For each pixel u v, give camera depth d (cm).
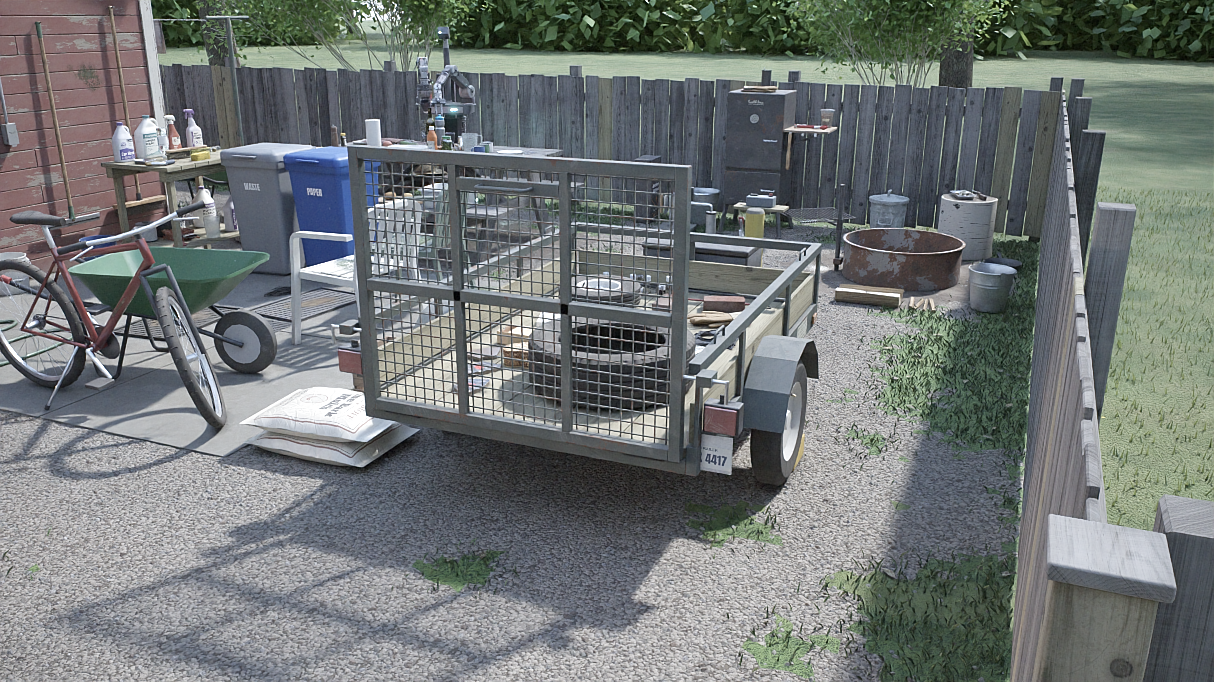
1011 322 613.6
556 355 358.9
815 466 419.4
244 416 468.3
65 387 503.9
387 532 366.5
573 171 309.7
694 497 393.1
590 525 371.1
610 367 329.1
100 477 408.2
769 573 339.7
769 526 371.1
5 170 680.3
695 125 904.0
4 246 686.7
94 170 744.7
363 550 353.9
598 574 339.1
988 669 290.6
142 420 463.6
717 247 508.4
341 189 665.3
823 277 716.1
